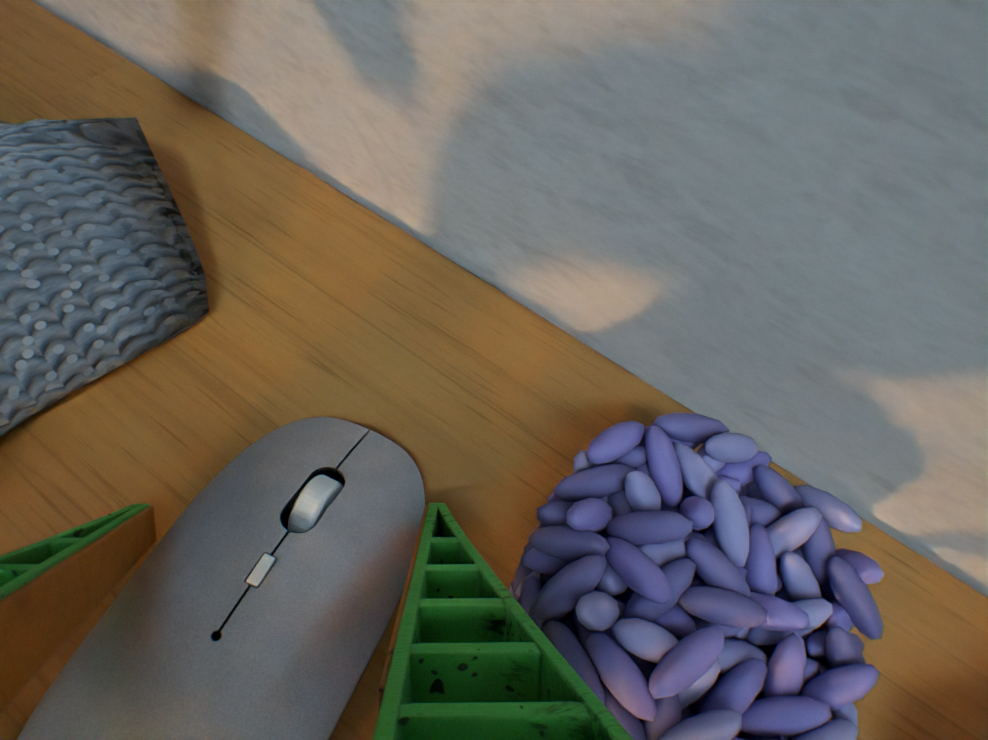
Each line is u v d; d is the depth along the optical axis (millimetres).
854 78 133
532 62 176
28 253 186
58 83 279
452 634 114
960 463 173
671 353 213
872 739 166
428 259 242
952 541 191
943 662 178
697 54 149
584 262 211
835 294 165
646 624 121
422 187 235
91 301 190
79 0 295
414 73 203
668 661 119
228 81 265
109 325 192
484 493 193
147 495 183
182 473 188
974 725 170
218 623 144
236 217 245
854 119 138
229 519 161
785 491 149
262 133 274
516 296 241
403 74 206
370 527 166
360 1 198
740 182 162
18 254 185
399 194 245
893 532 203
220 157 262
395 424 203
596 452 143
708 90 153
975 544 187
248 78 256
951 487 180
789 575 139
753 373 197
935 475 181
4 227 186
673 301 199
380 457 182
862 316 165
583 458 148
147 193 213
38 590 124
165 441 193
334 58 220
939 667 177
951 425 168
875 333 165
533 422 208
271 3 222
